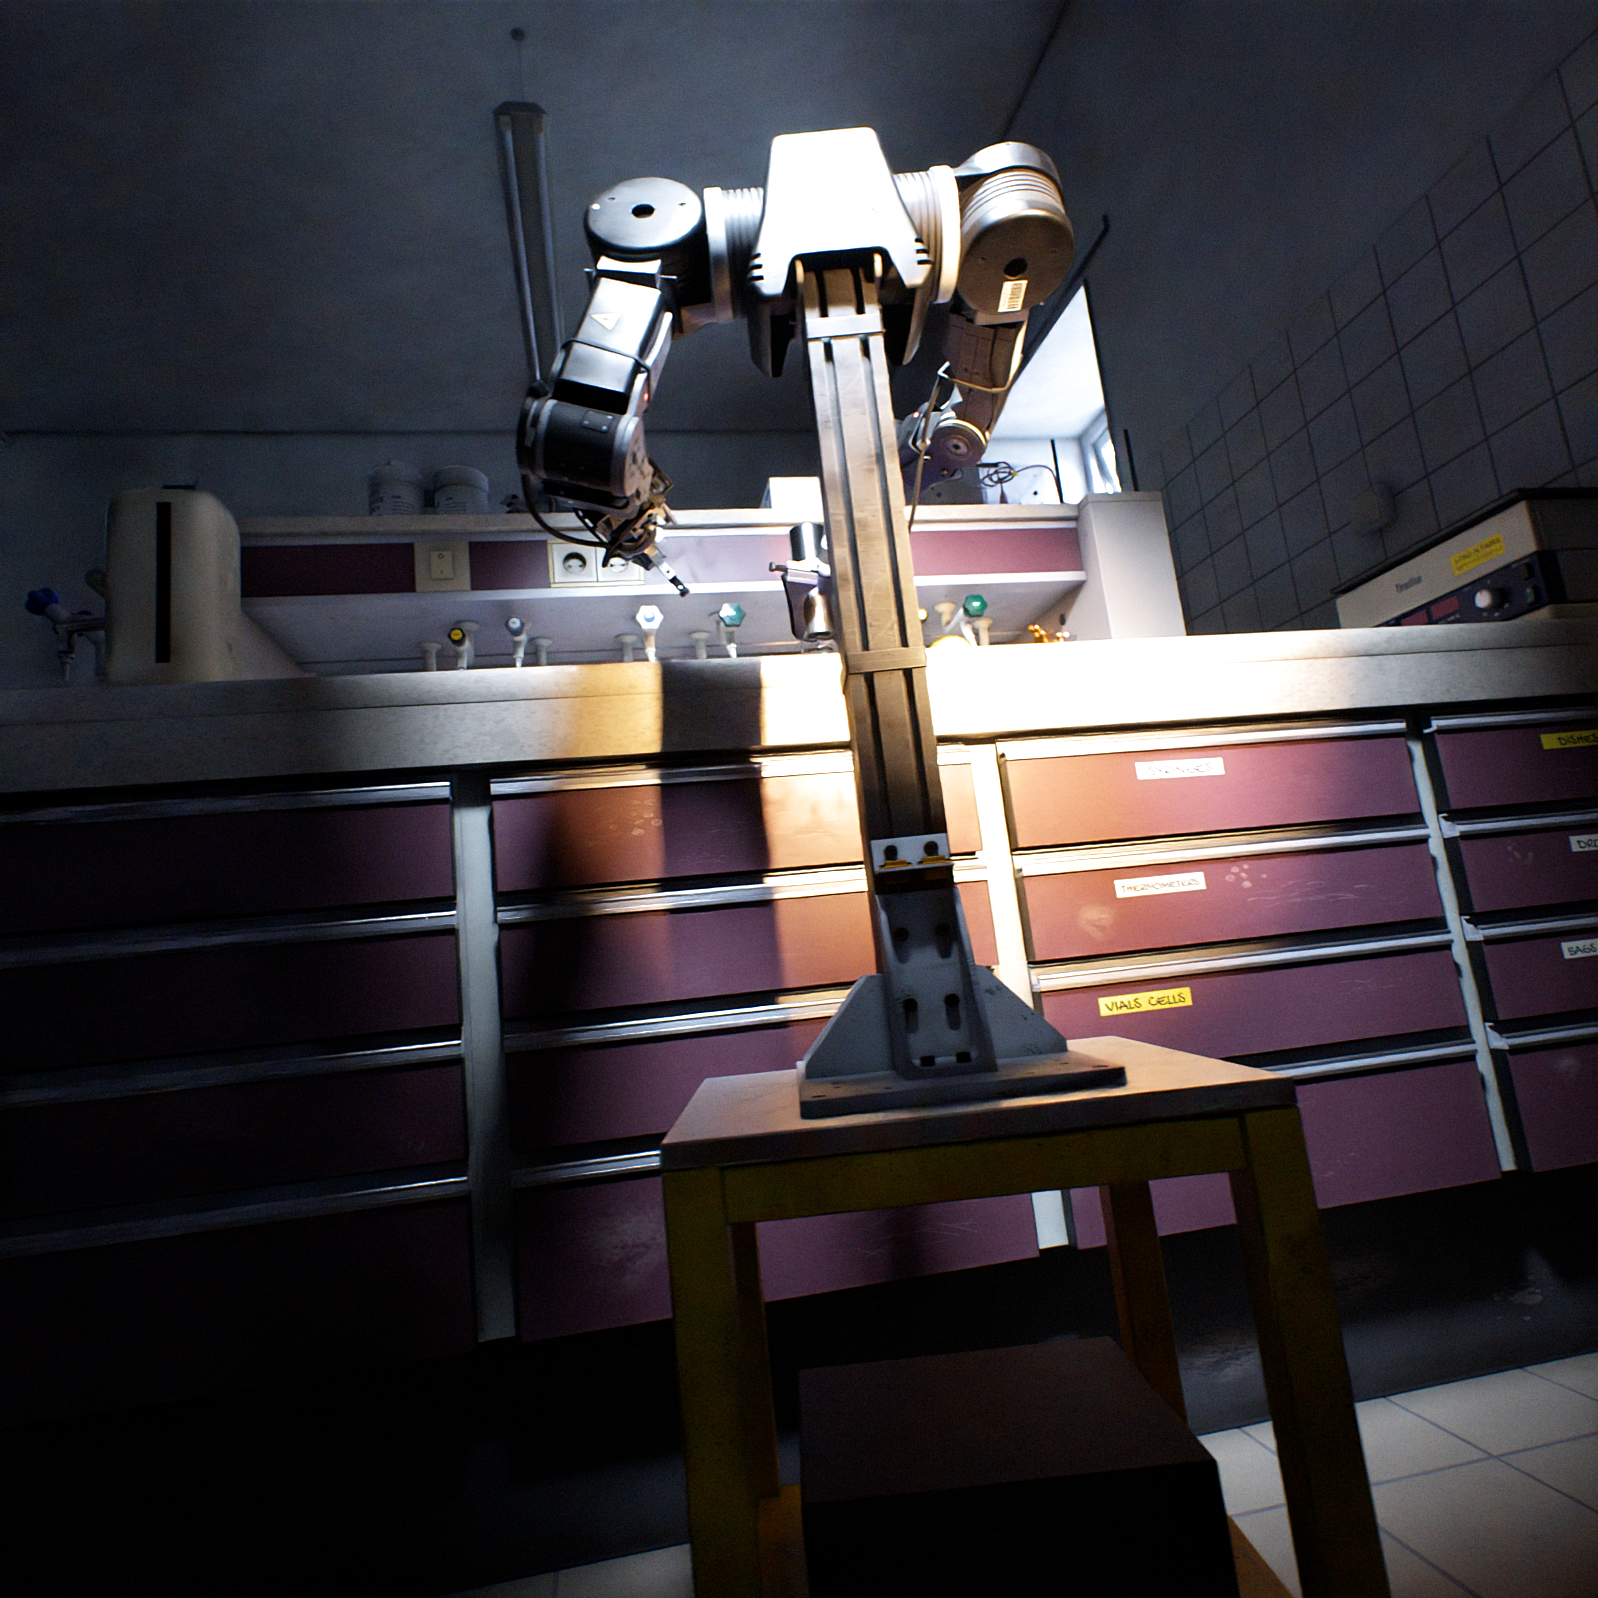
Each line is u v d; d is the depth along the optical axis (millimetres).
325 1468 953
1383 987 1148
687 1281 546
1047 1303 1098
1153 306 3116
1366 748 1207
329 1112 937
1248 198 2656
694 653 2018
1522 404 1925
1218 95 2747
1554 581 1380
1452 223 2048
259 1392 956
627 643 1879
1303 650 1190
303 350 4915
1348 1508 524
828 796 1081
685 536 1717
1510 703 1282
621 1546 982
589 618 1775
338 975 962
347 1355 901
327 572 1601
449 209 4131
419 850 998
